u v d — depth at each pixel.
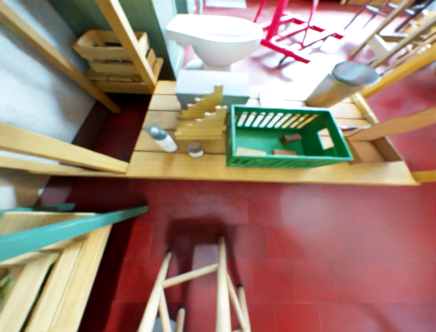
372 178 0.461
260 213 0.623
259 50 1.229
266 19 1.514
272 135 0.519
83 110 0.678
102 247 0.378
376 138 0.506
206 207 0.626
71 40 0.604
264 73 1.083
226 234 0.581
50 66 0.533
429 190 0.703
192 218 0.604
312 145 0.451
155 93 0.601
